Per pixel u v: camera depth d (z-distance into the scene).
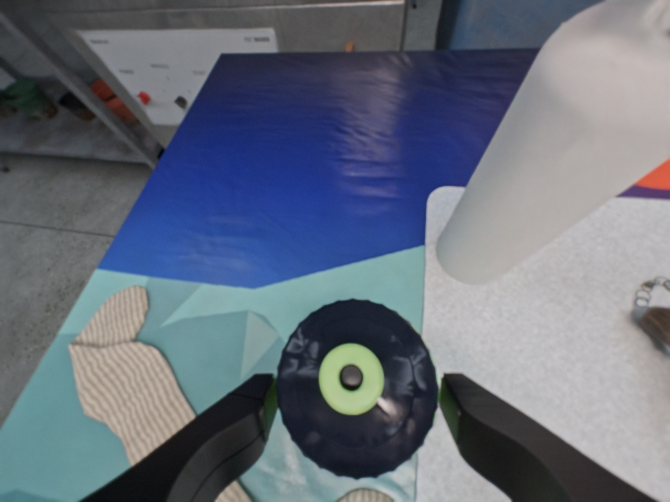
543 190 0.138
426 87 0.405
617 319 0.241
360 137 0.376
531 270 0.268
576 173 0.123
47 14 0.685
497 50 0.423
